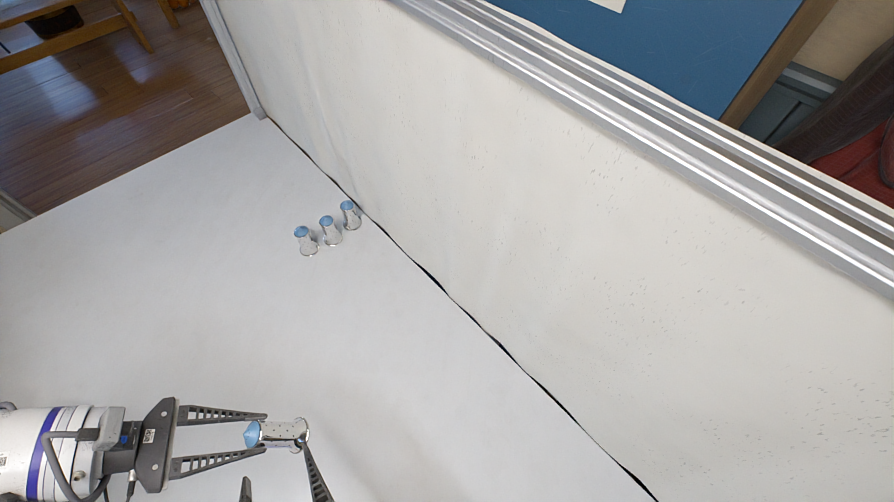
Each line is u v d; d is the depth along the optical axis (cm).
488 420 82.7
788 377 37.8
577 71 33.5
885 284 24.8
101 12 320.5
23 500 41.2
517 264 64.8
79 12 320.4
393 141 73.6
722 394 45.7
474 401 84.7
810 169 27.3
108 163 228.3
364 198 105.6
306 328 94.1
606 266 48.4
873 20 55.7
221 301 98.1
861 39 57.5
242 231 109.5
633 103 31.2
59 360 90.5
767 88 62.5
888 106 49.3
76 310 97.2
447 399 85.0
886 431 34.0
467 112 52.0
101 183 220.1
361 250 105.7
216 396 85.9
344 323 94.6
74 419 45.1
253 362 89.8
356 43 64.3
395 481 76.9
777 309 34.9
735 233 34.0
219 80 269.6
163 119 248.5
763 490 50.2
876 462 36.3
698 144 28.7
